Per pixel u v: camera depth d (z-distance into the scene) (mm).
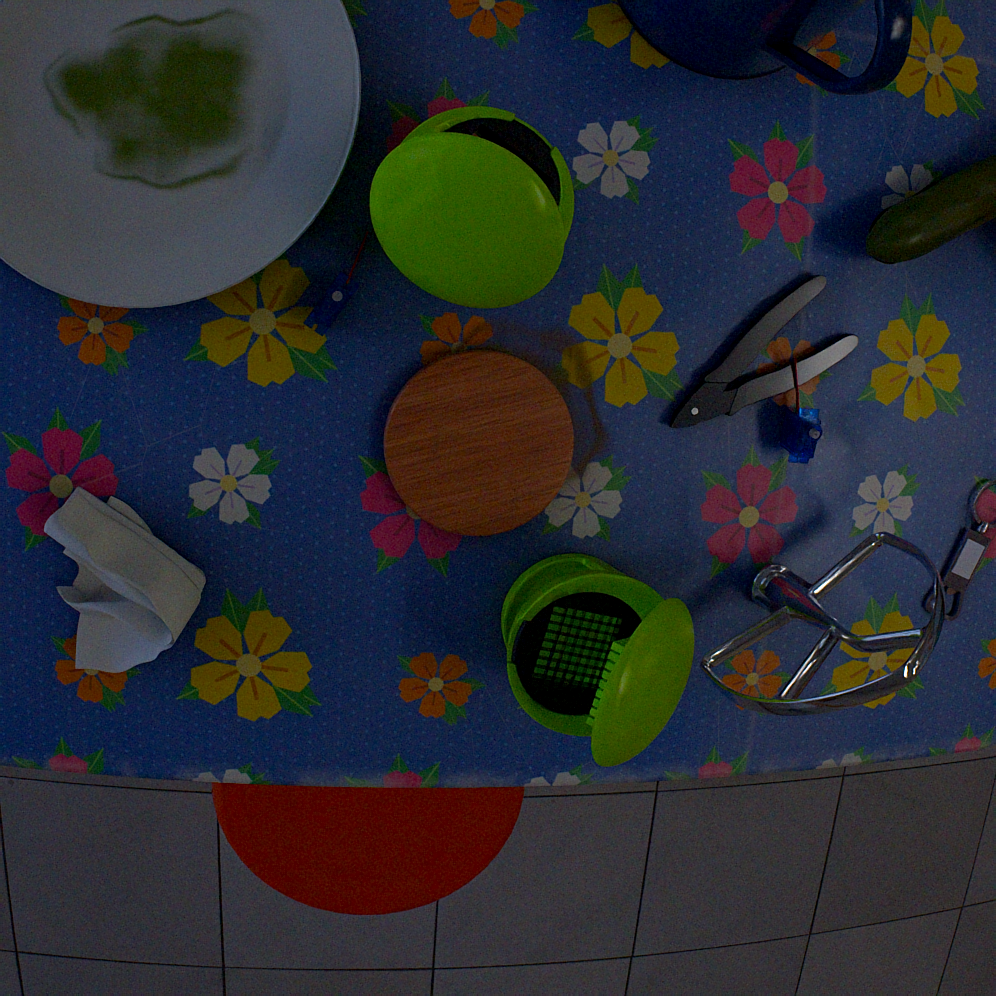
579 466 509
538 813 1314
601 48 497
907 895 1450
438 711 505
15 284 451
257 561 482
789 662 541
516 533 506
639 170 505
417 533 497
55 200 447
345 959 1277
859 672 551
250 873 1243
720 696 535
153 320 466
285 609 487
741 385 515
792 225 523
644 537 519
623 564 518
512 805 832
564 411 494
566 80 495
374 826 814
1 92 436
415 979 1299
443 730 506
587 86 497
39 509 460
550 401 493
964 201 499
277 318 477
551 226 383
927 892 1458
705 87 509
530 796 1312
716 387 512
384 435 481
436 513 486
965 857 1467
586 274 504
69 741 469
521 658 446
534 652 447
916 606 555
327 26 455
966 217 501
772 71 512
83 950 1205
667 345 514
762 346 515
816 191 525
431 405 482
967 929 1485
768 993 1415
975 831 1466
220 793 784
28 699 464
